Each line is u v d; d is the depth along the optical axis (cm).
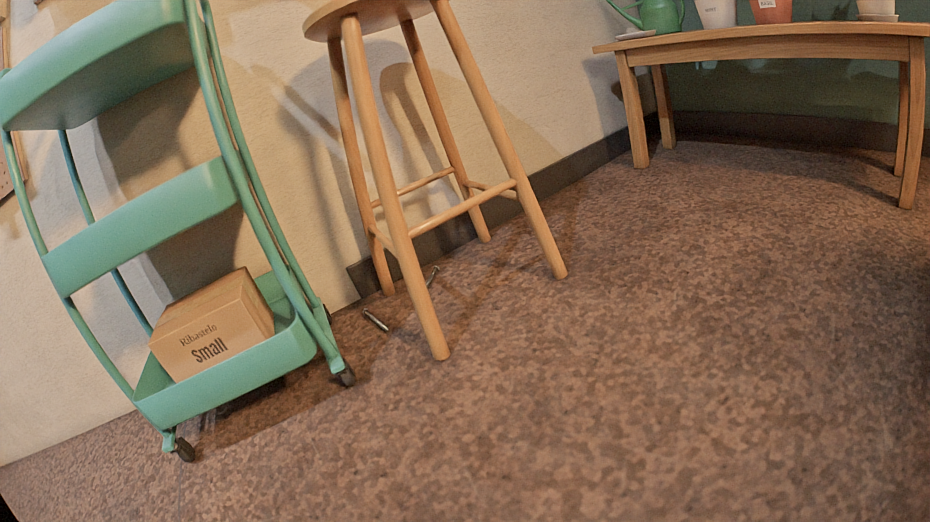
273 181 70.9
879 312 34.9
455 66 94.9
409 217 92.8
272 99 68.3
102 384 39.5
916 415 17.3
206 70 37.8
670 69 141.0
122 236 29.4
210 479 32.7
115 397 41.6
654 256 73.9
